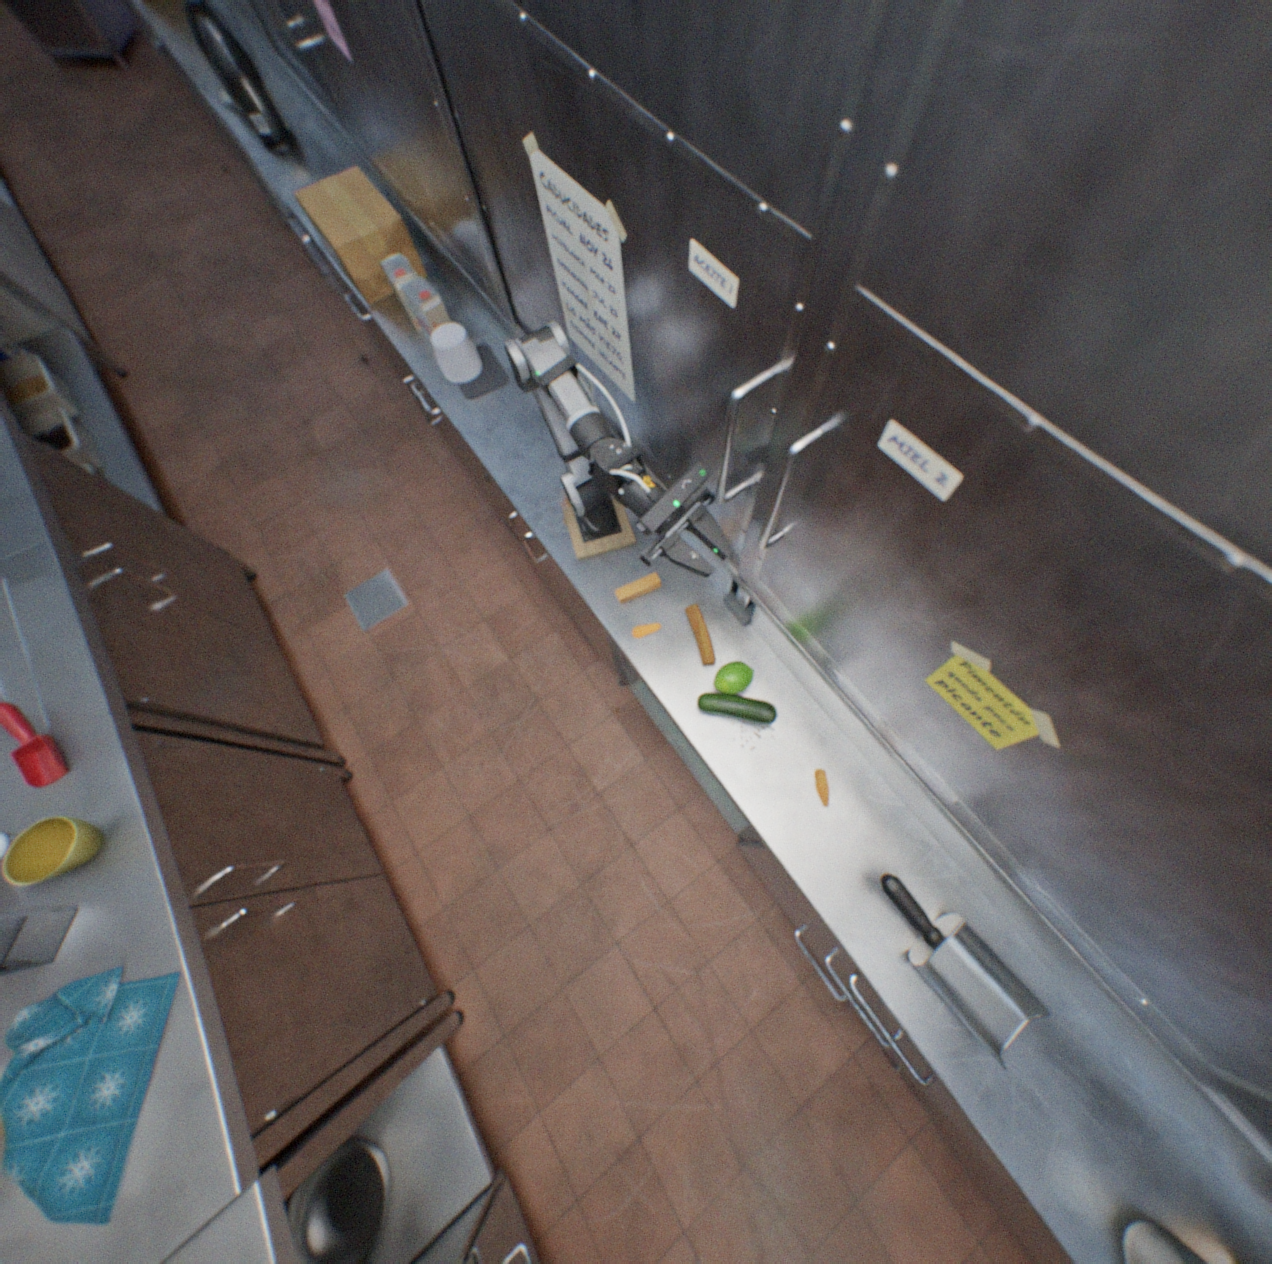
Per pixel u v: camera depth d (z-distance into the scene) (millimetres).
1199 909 494
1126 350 296
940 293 359
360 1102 1114
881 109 330
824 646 814
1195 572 331
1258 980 490
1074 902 648
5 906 981
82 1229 817
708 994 1615
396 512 2340
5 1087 859
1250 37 220
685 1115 1516
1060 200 285
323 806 1582
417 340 1470
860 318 422
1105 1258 750
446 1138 1371
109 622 1275
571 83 578
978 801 694
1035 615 446
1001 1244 1408
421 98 914
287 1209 1285
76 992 915
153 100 3633
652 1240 1434
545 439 1316
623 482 826
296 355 2739
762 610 932
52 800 1045
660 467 986
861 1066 1536
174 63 2669
